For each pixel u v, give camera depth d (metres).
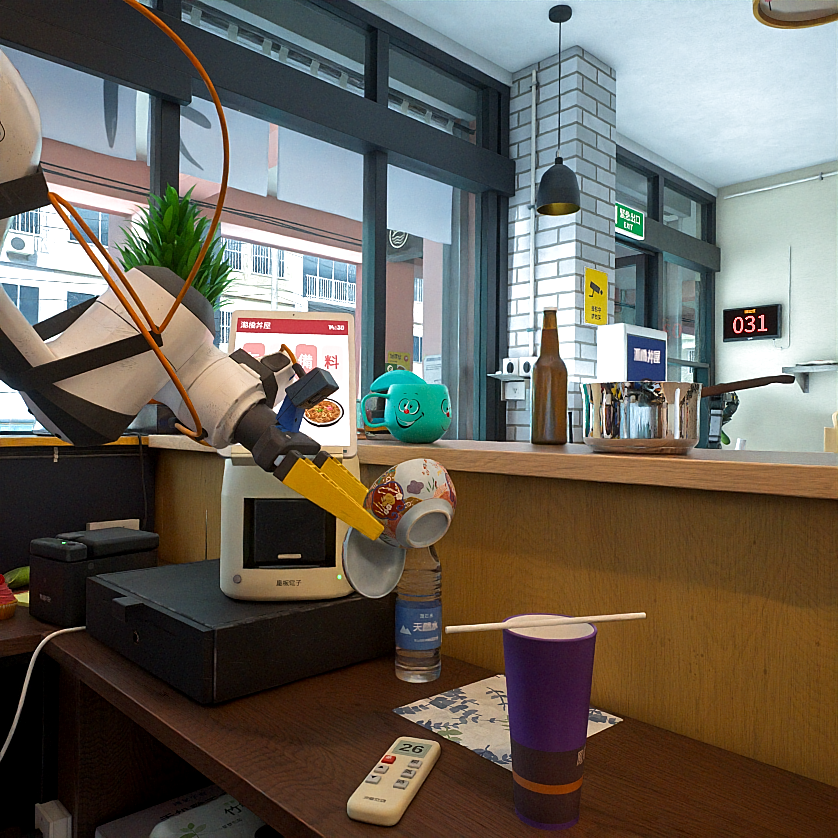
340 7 2.592
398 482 0.669
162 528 1.837
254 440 0.713
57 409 0.598
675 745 0.791
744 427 4.659
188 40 2.147
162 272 0.651
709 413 4.296
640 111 3.653
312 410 0.945
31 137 0.492
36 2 1.855
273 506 0.994
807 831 0.625
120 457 1.798
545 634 0.692
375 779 0.671
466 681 0.980
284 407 0.720
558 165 2.733
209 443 0.724
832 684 0.713
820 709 0.721
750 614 0.771
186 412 0.712
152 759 1.210
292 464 0.668
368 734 0.810
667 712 0.838
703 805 0.666
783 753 0.745
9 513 1.624
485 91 3.190
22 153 0.488
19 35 1.818
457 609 1.084
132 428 1.945
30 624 1.229
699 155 4.238
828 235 4.315
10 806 1.626
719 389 0.999
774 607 0.754
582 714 0.625
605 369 2.955
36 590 1.250
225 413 0.698
